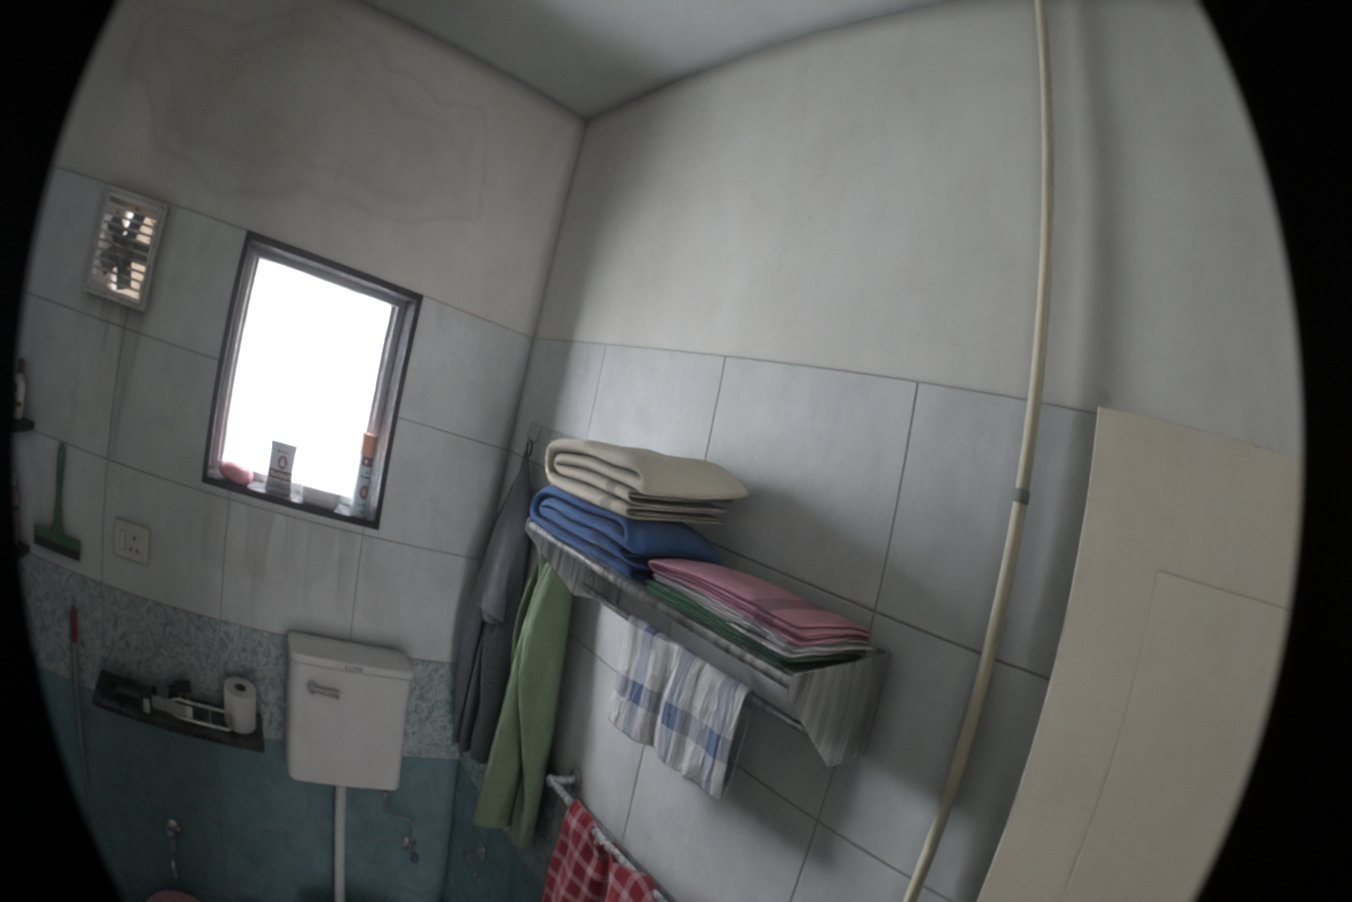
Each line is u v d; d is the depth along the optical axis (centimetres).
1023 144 78.6
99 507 107.0
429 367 173.6
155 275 113.9
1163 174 57.8
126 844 107.0
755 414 116.3
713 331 129.7
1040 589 69.1
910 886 69.9
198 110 114.2
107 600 109.3
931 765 76.6
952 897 67.9
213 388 130.8
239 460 150.0
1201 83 50.0
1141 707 39.9
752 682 105.7
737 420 119.7
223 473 135.7
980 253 84.0
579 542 107.5
